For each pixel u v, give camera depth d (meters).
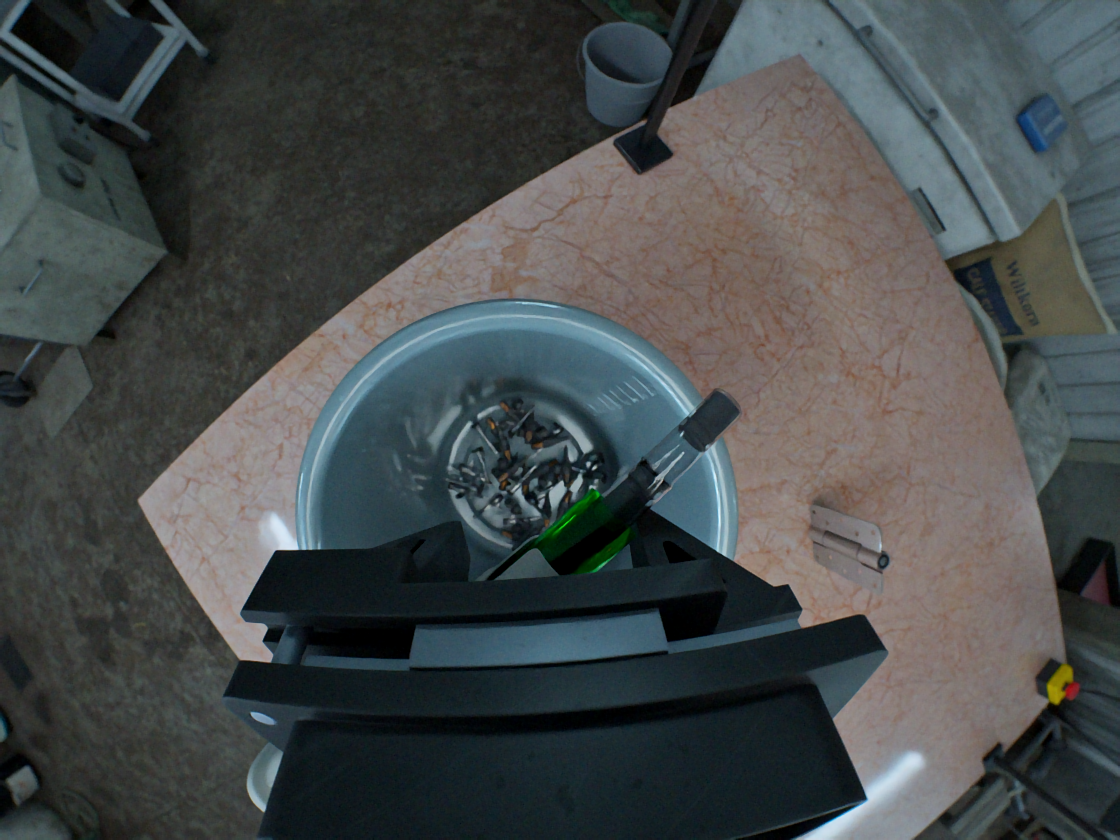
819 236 0.523
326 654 0.071
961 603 0.559
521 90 1.295
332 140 1.273
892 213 0.527
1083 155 0.510
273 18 1.227
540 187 0.505
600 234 0.510
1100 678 1.126
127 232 0.957
